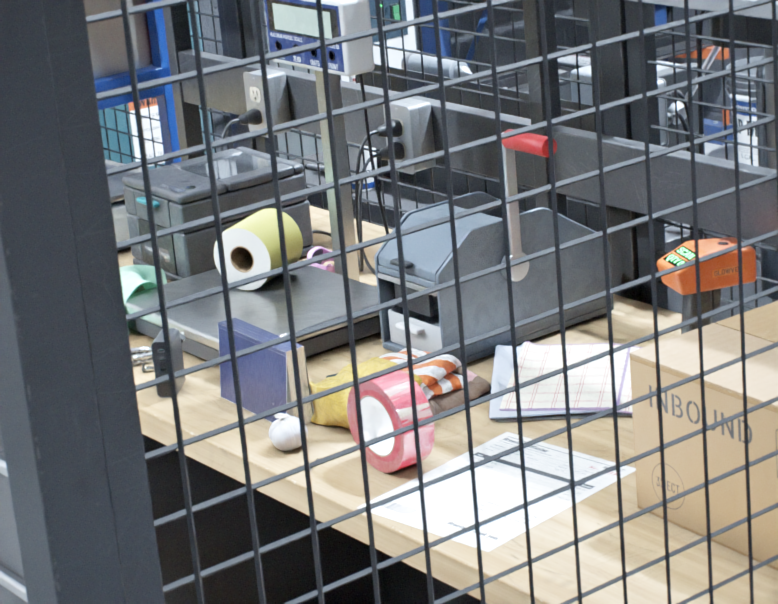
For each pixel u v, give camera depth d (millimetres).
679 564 2290
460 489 2534
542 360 2897
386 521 2465
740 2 2461
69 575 1335
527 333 2997
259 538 3646
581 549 2347
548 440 2658
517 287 2966
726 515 2304
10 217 1257
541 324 3010
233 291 3183
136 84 1317
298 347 2751
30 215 1265
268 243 3144
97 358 1326
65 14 1262
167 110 4075
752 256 2815
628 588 2246
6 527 3503
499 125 1514
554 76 3146
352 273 3234
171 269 3415
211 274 3276
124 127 5518
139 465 1362
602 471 1663
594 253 3049
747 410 1759
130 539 1370
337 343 3045
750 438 2237
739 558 2292
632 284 1640
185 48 3990
